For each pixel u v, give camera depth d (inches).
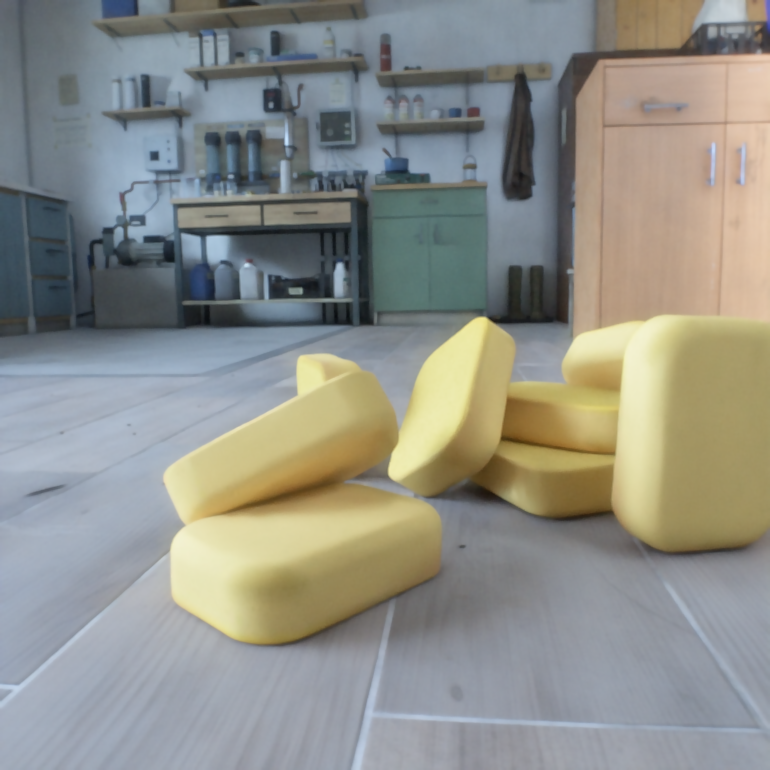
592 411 26.07
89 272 196.00
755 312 85.60
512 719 13.34
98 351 105.16
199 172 187.70
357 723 13.28
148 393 58.90
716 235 84.91
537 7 172.38
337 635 16.78
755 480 21.03
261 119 184.39
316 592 16.65
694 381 20.00
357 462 22.72
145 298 177.44
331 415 20.18
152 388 62.04
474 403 25.52
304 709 13.76
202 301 168.93
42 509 27.03
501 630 16.88
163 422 45.34
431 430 26.86
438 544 20.14
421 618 17.59
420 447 26.85
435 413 27.50
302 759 12.24
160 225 191.66
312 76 181.28
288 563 16.46
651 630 16.67
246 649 16.16
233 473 19.82
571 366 31.22
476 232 160.80
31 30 188.39
